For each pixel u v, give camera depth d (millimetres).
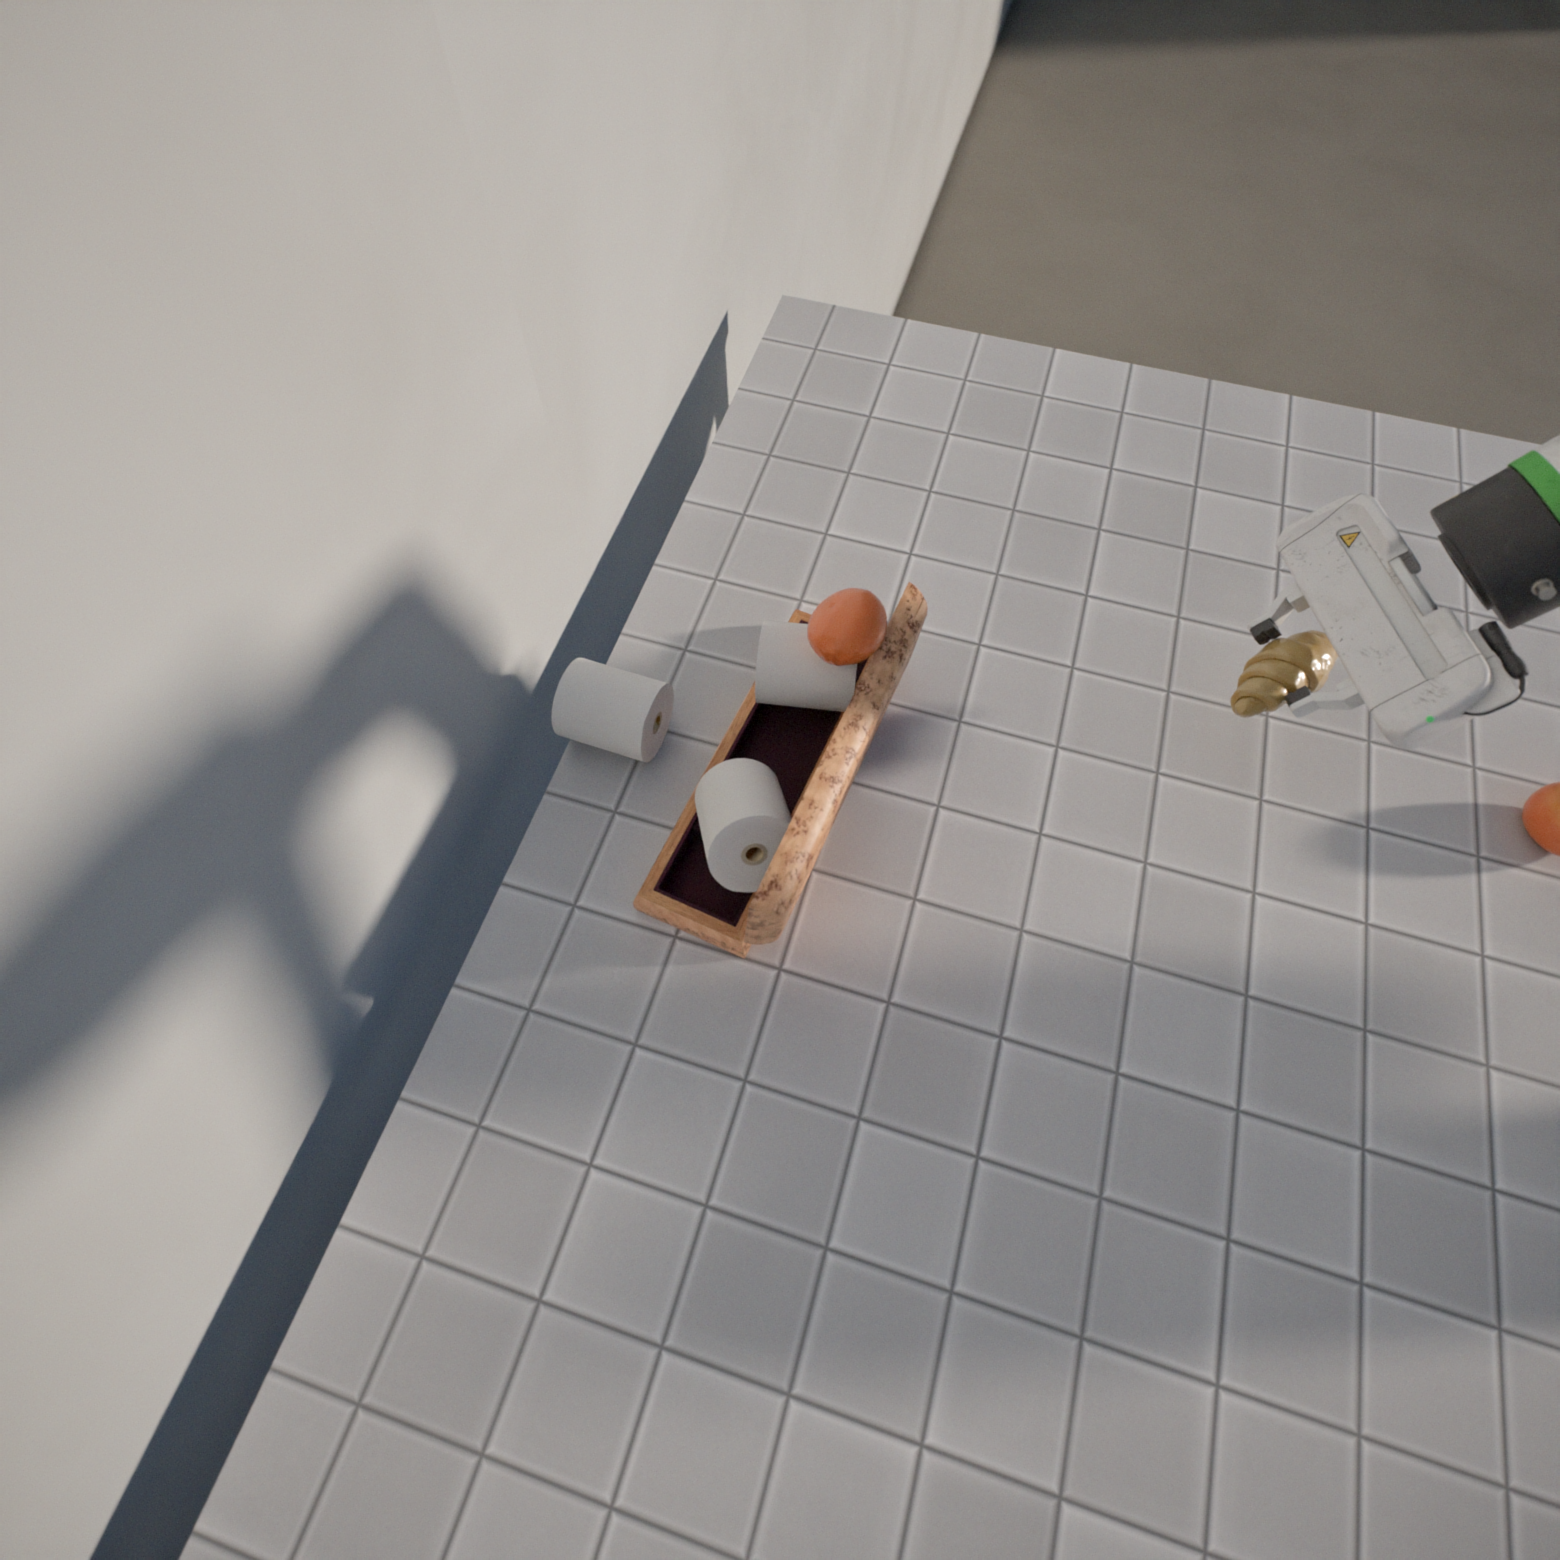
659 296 925
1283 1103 686
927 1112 685
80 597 404
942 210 2629
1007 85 2935
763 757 816
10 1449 493
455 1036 712
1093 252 2536
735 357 1217
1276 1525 571
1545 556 615
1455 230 2575
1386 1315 623
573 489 850
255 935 578
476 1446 592
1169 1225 649
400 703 667
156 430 418
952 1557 565
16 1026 429
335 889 649
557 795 808
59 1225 485
